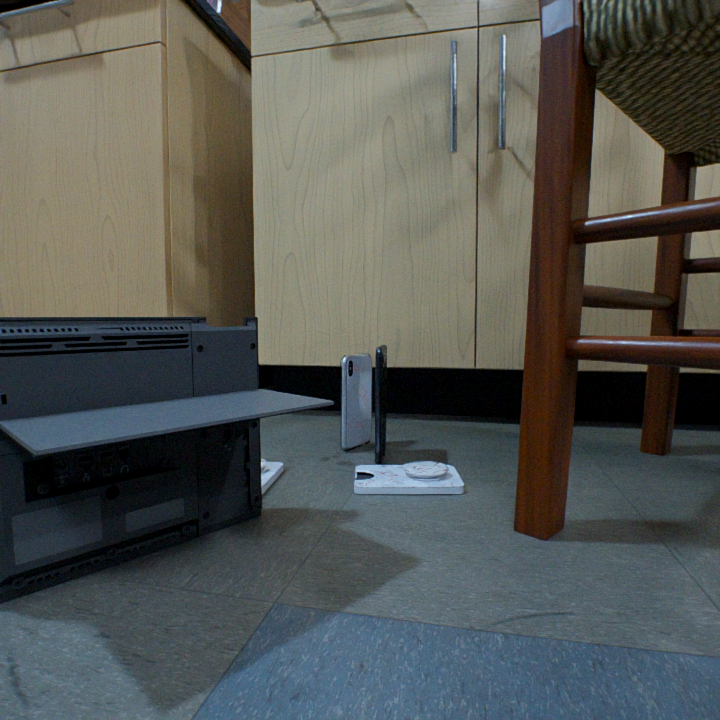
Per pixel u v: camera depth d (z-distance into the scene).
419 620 0.322
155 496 0.400
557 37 0.399
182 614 0.329
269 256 0.983
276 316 0.990
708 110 0.523
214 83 1.133
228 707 0.248
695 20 0.338
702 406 0.908
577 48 0.390
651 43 0.369
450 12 0.867
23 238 1.046
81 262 1.016
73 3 0.937
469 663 0.280
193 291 1.069
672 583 0.362
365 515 0.499
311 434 0.854
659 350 0.364
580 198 0.416
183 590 0.358
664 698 0.250
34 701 0.249
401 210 0.916
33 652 0.287
